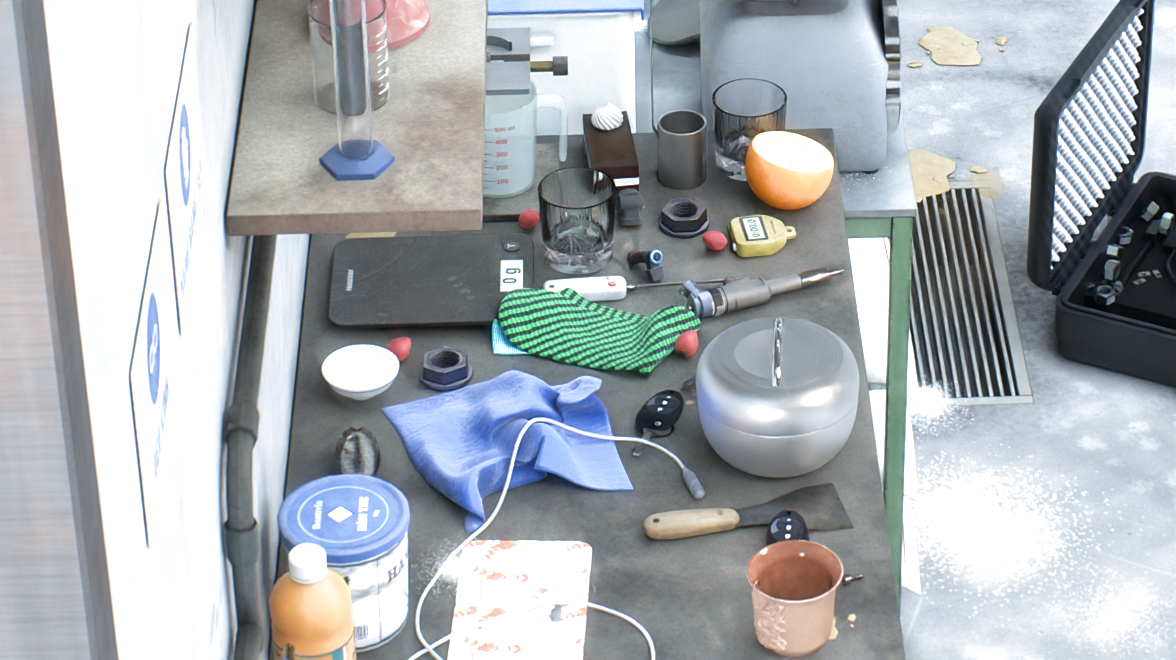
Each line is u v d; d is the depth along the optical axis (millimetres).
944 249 5446
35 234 2027
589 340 3745
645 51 4548
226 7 3096
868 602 3382
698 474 3557
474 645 3320
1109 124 5293
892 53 4226
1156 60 5947
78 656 2183
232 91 3131
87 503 2162
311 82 3215
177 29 2721
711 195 4010
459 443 3598
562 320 3762
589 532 3475
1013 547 4806
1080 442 5015
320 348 3746
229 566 3001
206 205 2896
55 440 2100
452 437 3604
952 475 4947
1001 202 5562
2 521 2128
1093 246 5288
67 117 2224
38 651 2179
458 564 3430
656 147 4100
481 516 3482
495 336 3747
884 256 4652
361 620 3293
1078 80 5060
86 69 2276
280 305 3557
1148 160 5671
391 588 3298
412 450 3583
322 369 3661
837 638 3336
